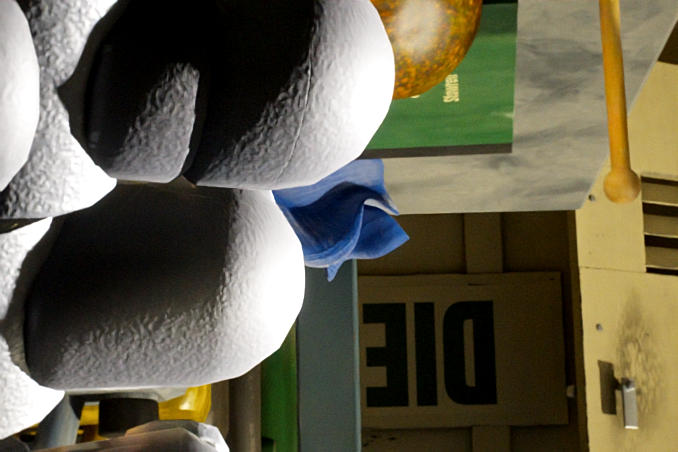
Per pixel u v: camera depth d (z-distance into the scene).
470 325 2.749
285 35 0.103
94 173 0.105
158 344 0.117
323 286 1.150
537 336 2.744
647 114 2.604
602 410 2.452
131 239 0.116
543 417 2.716
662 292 2.548
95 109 0.101
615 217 2.534
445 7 0.561
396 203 1.047
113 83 0.101
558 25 0.745
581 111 0.869
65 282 0.115
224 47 0.102
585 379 2.449
